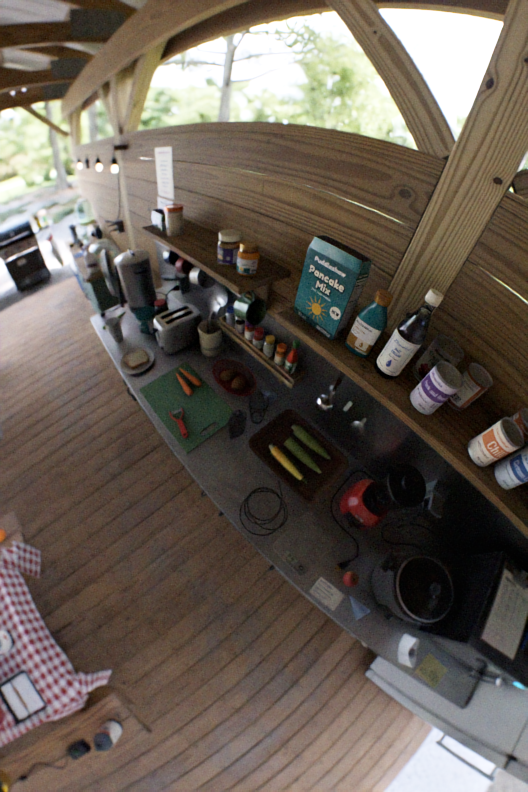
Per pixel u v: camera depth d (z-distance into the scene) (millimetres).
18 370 2000
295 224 696
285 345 1023
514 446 376
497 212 327
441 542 913
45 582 1062
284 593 1401
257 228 809
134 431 1920
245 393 1238
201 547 1505
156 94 23604
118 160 1200
